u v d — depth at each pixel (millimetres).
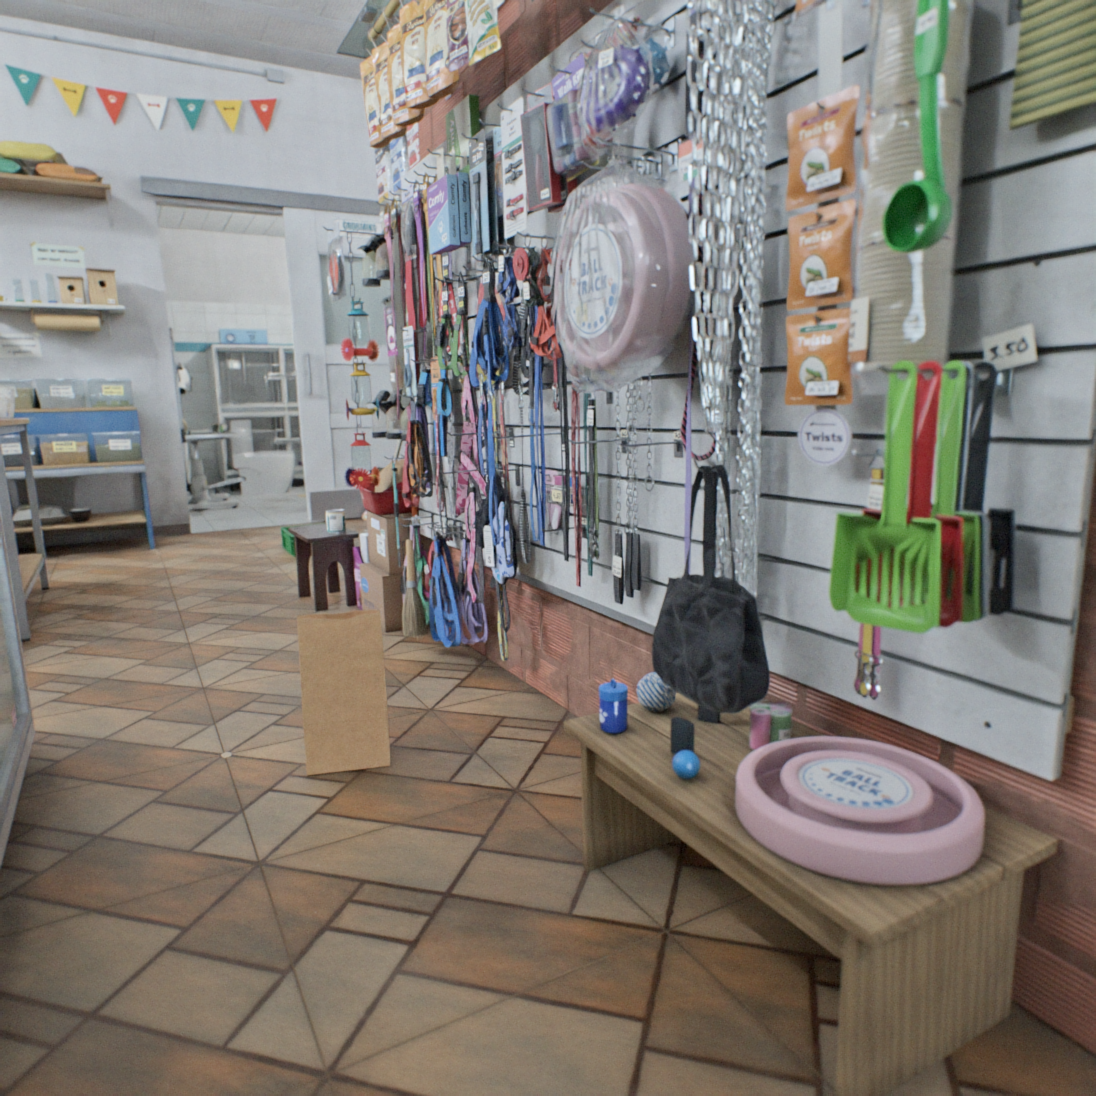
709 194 1033
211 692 2211
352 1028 1000
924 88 786
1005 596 897
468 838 1434
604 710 1243
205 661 2487
